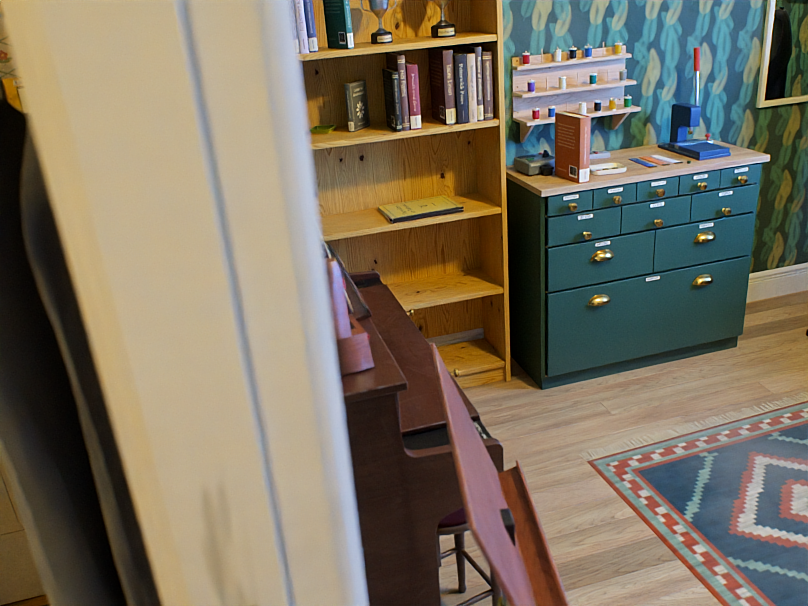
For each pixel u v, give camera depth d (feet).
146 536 1.891
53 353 2.830
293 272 1.680
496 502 3.848
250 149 1.555
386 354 5.006
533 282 10.056
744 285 10.709
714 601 6.880
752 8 10.739
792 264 12.699
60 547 2.544
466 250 10.859
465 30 9.689
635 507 8.112
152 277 1.560
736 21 10.744
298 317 1.723
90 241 1.550
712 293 10.600
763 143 11.638
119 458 2.489
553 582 3.731
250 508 1.834
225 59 1.478
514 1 9.754
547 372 10.340
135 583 2.632
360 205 10.163
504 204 9.771
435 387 5.843
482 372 10.722
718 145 10.212
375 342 5.185
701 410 9.767
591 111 10.282
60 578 2.568
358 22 9.286
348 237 9.358
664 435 9.319
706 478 8.470
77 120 1.412
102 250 1.512
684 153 10.244
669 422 9.571
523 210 9.953
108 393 1.725
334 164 9.856
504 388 10.656
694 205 9.967
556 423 9.742
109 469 2.464
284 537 1.938
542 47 10.086
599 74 10.419
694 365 10.849
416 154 10.118
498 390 10.618
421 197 10.365
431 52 9.334
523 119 10.114
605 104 10.612
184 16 1.430
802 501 8.001
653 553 7.489
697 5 10.486
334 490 1.948
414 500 5.048
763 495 8.135
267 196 1.601
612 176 9.573
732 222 10.242
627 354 10.577
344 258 10.380
